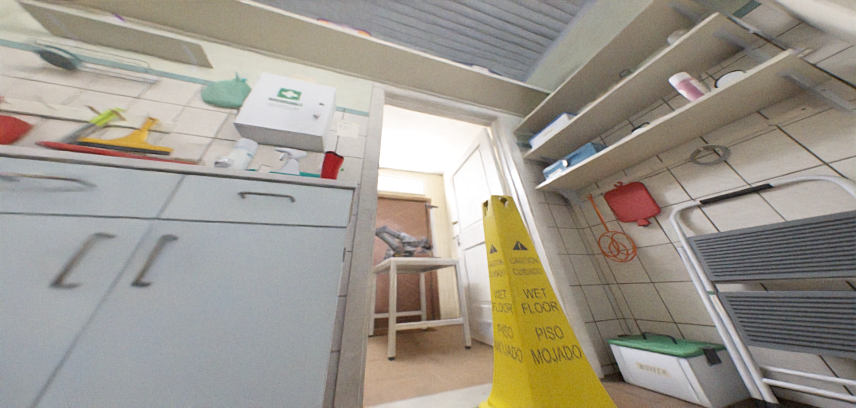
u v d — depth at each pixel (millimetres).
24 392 310
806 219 688
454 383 941
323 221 563
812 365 681
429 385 932
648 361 827
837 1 478
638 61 1213
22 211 404
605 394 577
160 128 902
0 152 430
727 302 767
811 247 663
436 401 789
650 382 815
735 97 767
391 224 3082
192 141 933
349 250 898
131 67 1025
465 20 1627
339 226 569
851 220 623
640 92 1072
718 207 896
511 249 792
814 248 657
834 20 565
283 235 517
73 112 834
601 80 1318
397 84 1577
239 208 518
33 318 345
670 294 993
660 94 1088
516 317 664
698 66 953
